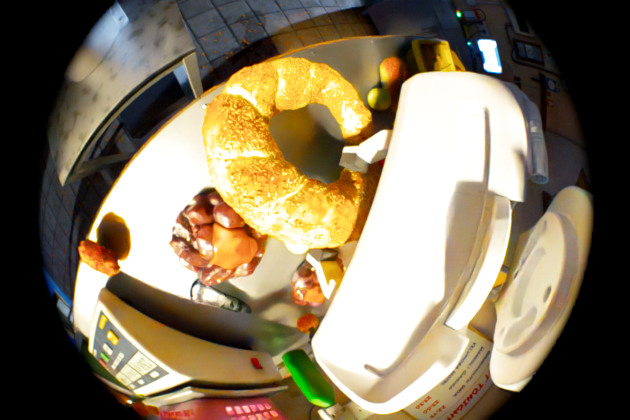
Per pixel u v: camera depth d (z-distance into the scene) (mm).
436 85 61
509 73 400
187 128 108
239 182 70
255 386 146
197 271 127
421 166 65
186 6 289
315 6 683
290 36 730
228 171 68
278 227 83
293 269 223
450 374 178
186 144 112
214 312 171
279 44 724
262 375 164
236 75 70
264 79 73
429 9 448
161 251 119
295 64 84
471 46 474
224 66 630
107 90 80
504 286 57
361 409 203
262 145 75
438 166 58
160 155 100
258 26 606
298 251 174
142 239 104
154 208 108
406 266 60
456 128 52
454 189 53
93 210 370
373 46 176
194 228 116
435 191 58
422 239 58
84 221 316
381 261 70
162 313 125
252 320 212
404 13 622
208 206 124
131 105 302
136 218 97
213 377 101
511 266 58
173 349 93
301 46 795
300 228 86
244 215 83
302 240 95
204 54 538
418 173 66
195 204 115
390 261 67
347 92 123
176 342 106
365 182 125
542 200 260
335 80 112
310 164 186
